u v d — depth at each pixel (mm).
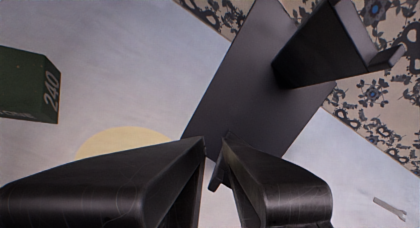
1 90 201
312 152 379
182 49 306
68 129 237
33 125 225
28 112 211
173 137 283
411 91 316
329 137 401
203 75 313
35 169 221
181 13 313
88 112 247
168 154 57
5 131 216
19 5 235
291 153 360
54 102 229
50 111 223
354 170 417
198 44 317
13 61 208
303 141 374
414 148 421
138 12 287
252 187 51
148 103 276
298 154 365
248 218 80
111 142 253
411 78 299
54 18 247
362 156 432
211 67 320
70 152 235
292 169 58
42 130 228
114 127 256
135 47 279
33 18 238
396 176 469
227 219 298
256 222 81
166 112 284
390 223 439
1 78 202
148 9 293
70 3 255
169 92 289
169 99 288
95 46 260
